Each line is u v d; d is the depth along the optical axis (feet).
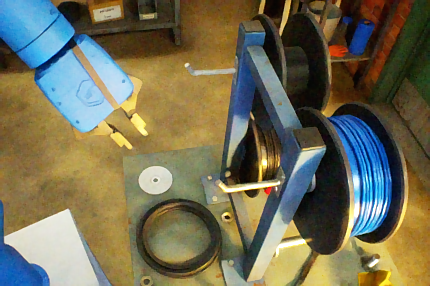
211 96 8.346
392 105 8.483
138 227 3.026
